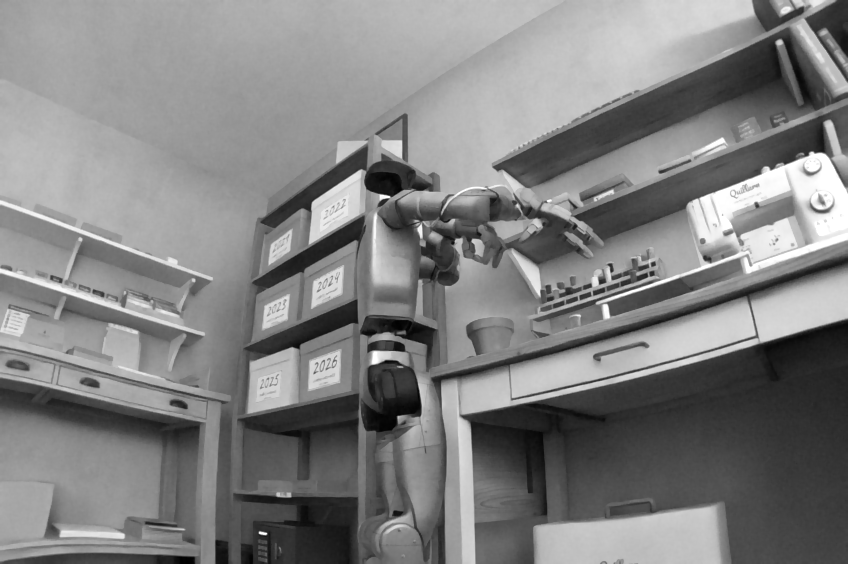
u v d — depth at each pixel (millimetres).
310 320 1907
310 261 2177
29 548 1393
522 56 2124
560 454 1408
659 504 1206
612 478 1331
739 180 1261
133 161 2741
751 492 1044
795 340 1030
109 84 2340
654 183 1300
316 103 2671
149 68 2286
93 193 2489
